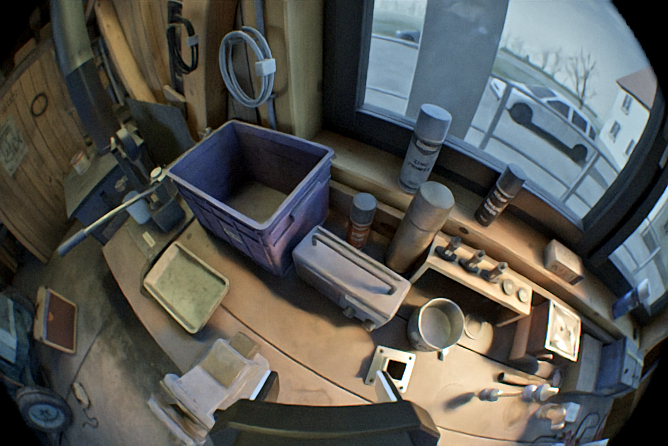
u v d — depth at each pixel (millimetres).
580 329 326
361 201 451
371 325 414
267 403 91
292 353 427
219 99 730
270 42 363
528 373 346
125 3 465
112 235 581
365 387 384
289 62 390
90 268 1326
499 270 356
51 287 1097
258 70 336
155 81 942
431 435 67
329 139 619
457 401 342
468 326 441
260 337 446
